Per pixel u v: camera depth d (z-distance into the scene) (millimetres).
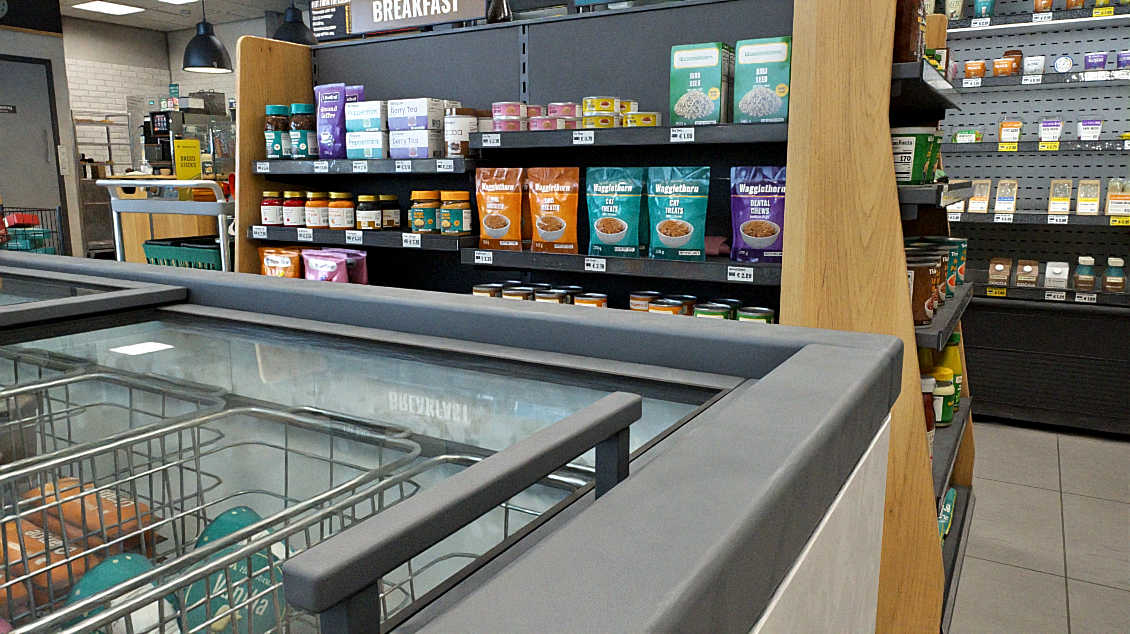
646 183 1779
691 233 1664
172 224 6884
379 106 2068
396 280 2467
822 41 1373
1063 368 2862
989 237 3452
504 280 2253
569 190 1806
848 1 1342
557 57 2058
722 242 1788
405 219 2410
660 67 1917
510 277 2241
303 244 2513
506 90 2154
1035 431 2954
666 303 1720
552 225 1831
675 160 1933
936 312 1541
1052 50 3234
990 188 3422
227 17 10041
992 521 2192
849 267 1407
